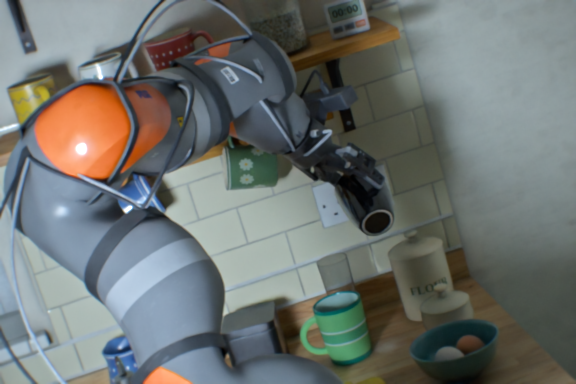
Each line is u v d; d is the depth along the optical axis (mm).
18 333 2473
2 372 2454
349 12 2256
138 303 1490
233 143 2351
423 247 2371
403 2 2419
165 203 2427
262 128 1927
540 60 2487
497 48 2468
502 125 2505
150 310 1482
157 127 1611
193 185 2428
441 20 2438
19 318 2559
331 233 2492
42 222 1581
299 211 2472
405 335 2365
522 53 2478
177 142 1557
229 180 2334
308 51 2243
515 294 2592
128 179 2385
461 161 2509
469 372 2082
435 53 2451
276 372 1455
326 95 2029
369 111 2448
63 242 1567
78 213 1573
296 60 2199
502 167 2525
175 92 1721
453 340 2200
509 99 2495
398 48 2428
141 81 1608
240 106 1811
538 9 2462
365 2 2407
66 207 1570
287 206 2466
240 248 2470
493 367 2138
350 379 2255
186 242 1529
